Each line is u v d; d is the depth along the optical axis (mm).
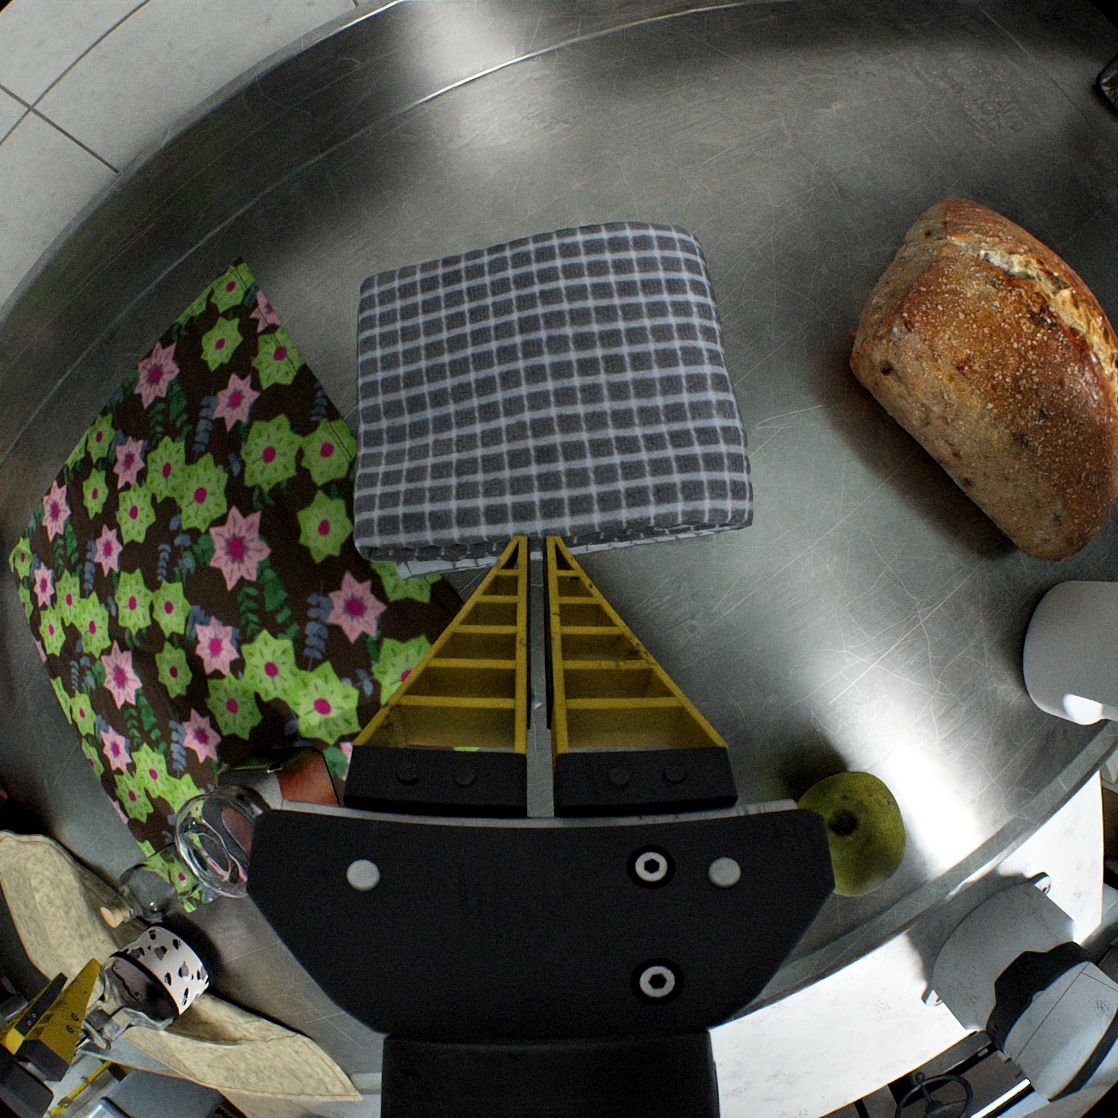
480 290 233
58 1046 91
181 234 299
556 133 295
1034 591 264
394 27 225
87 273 264
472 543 225
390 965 67
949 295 197
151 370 321
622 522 217
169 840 318
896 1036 353
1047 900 303
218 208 300
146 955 267
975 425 208
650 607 288
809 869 82
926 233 214
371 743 109
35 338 273
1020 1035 197
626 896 80
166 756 318
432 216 301
